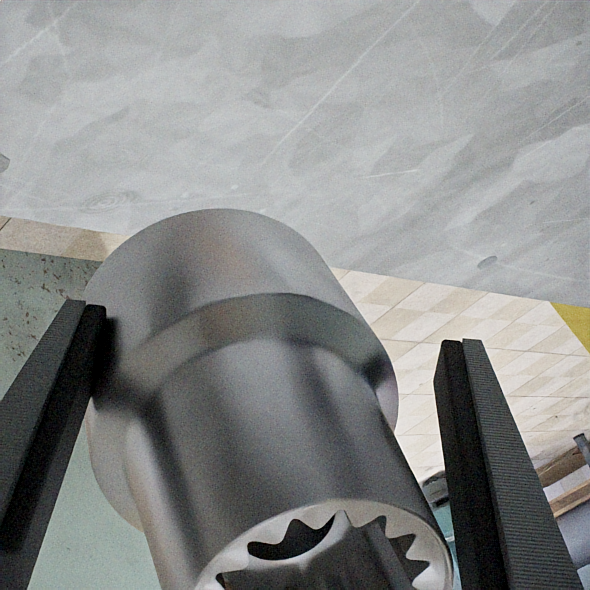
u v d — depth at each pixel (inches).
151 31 7.65
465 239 12.86
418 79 9.46
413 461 163.94
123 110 8.31
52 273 73.58
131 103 8.28
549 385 154.54
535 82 10.25
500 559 2.91
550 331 132.37
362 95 9.36
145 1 7.37
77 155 8.60
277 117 9.17
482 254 13.45
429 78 9.51
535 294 15.47
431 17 8.74
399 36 8.80
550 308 124.69
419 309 109.60
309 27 8.27
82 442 66.20
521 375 144.65
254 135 9.28
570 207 13.19
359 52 8.79
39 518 2.98
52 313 71.23
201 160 9.31
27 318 69.38
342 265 12.22
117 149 8.73
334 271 94.15
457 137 10.63
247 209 10.34
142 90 8.19
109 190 9.19
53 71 7.64
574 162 12.11
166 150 8.99
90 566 61.00
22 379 3.35
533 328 128.84
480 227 12.72
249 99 8.80
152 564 64.17
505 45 9.50
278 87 8.80
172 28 7.71
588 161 12.23
